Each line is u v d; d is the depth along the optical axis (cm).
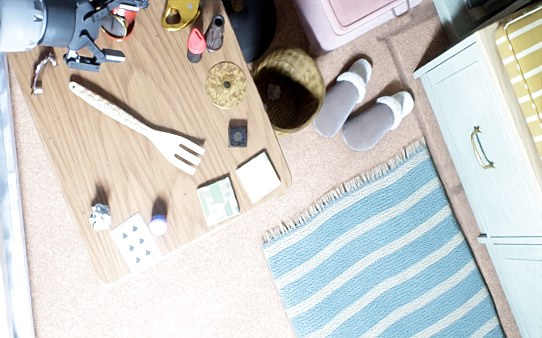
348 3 149.9
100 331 164.6
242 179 123.2
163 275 169.5
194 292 170.7
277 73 176.2
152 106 121.7
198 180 122.1
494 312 187.8
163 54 123.1
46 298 162.6
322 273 178.1
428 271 185.0
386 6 152.7
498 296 189.7
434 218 186.6
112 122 119.7
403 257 183.8
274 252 175.4
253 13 177.5
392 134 187.6
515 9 157.3
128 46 121.8
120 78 120.9
